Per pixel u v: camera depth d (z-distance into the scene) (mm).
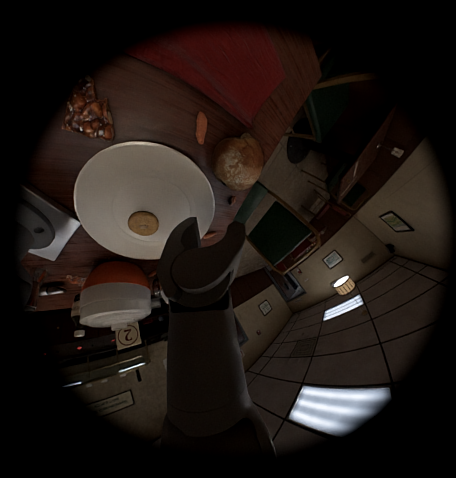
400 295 763
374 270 1882
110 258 176
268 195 1371
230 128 126
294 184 1437
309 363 1145
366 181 914
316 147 754
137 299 174
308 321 2552
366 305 1301
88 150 57
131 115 61
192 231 140
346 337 1101
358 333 975
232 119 115
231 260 95
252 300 3646
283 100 107
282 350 1989
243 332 2623
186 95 71
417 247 648
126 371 790
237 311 3079
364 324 1015
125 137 74
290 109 122
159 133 92
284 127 150
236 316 2932
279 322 3359
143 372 1049
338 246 2760
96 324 110
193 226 139
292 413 502
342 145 767
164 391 965
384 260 1679
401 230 829
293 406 582
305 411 459
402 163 331
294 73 70
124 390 673
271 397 856
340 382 547
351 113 381
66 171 51
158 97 61
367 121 337
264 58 51
